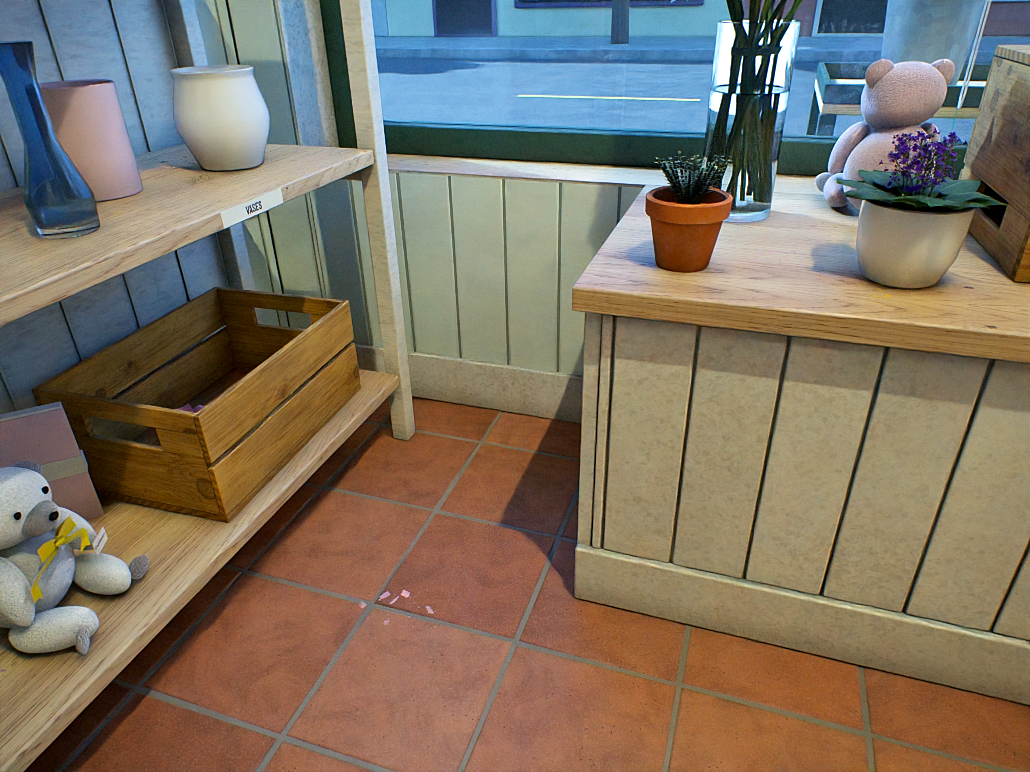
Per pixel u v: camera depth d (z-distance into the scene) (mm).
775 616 862
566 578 995
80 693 683
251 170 935
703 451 794
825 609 833
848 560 800
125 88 1007
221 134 892
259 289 1370
